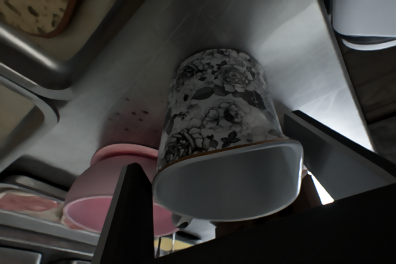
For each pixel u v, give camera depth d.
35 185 0.275
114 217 0.078
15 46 0.139
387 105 1.281
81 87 0.143
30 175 0.281
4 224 0.360
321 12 0.125
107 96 0.176
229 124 0.094
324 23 0.129
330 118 0.187
